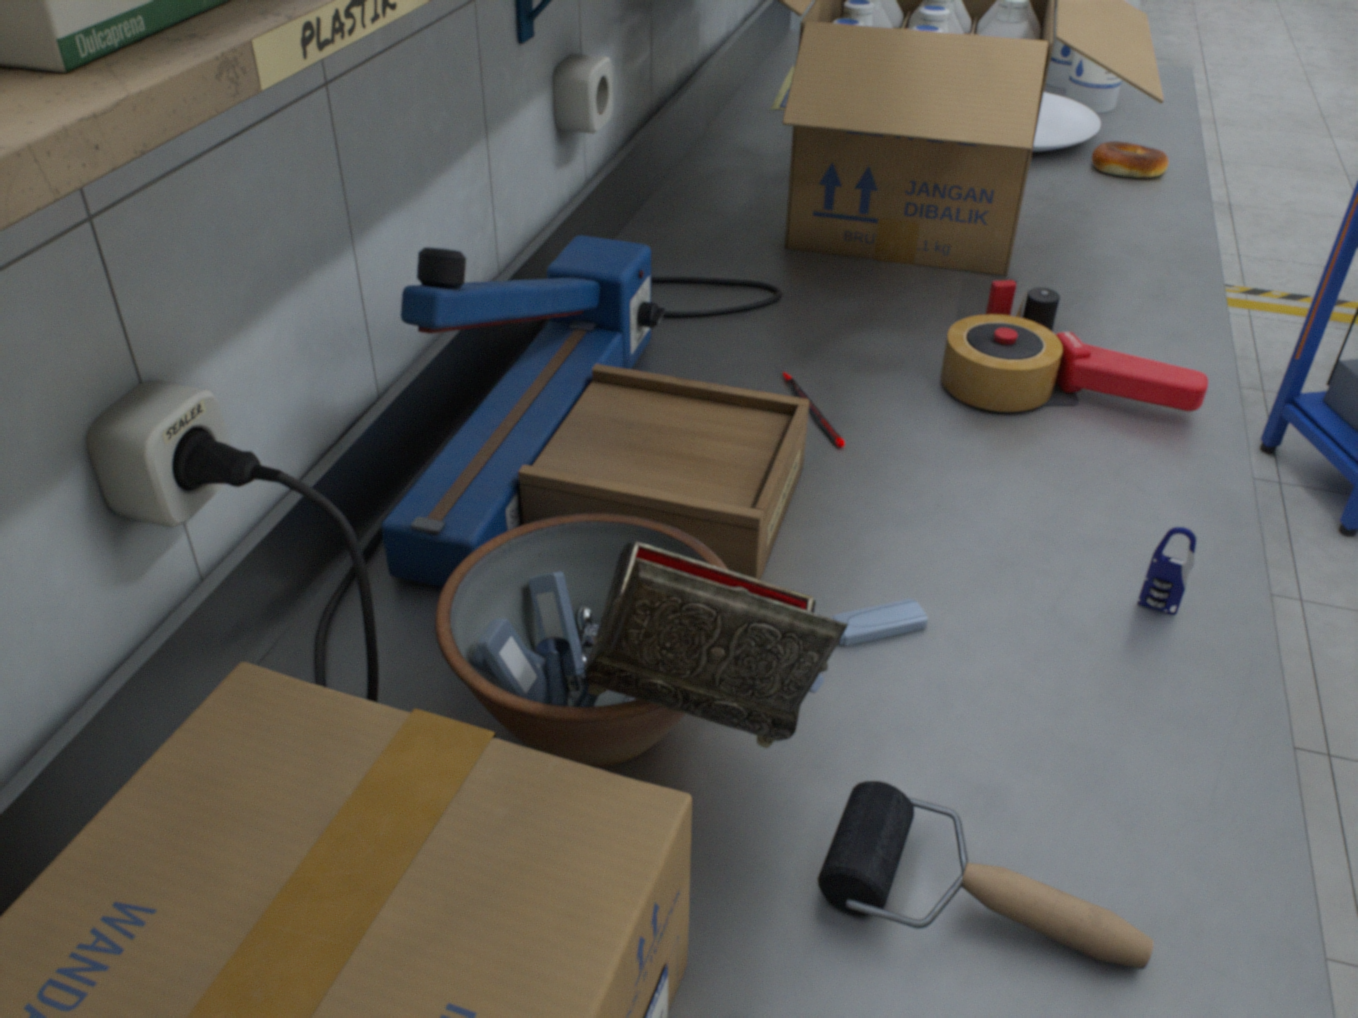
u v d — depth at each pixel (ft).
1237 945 2.258
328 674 2.805
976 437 3.662
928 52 4.084
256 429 2.740
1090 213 5.076
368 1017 1.597
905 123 4.004
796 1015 2.133
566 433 3.275
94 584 2.313
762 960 2.220
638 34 4.787
